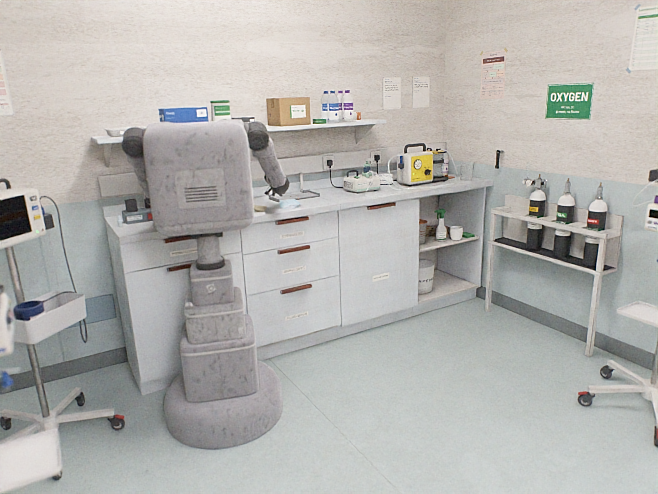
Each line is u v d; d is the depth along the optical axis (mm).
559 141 3091
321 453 2280
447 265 4104
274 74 3182
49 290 2838
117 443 2397
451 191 3418
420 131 3837
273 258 2913
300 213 2897
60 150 2708
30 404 2734
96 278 2947
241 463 2236
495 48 3381
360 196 3196
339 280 3174
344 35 3352
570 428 2384
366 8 3384
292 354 3159
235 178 2122
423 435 2373
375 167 3714
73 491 2111
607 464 2150
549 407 2545
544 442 2297
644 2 2550
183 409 2345
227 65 3029
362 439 2361
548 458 2197
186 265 2648
